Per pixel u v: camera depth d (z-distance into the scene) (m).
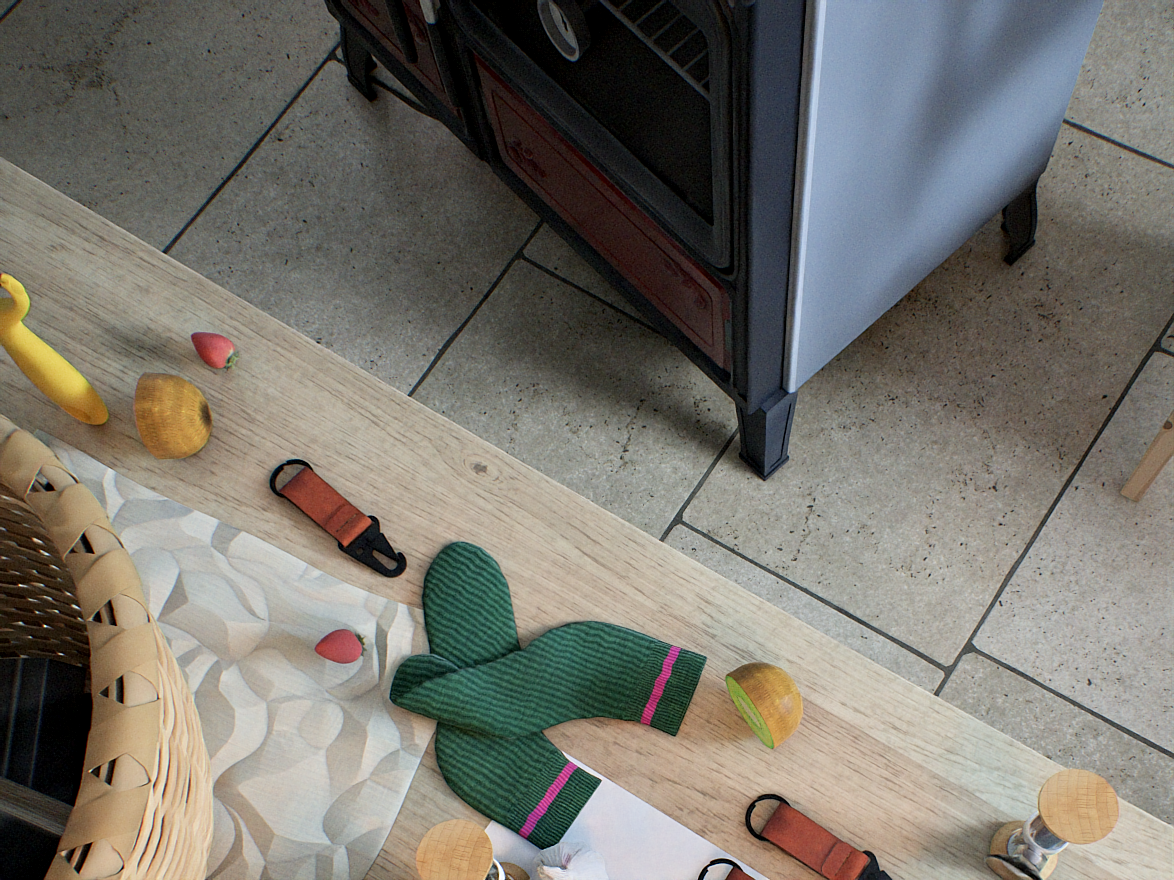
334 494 0.854
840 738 0.790
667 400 1.879
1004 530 1.786
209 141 2.055
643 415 1.873
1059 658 1.722
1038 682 1.714
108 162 2.048
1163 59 2.018
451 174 2.021
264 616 0.834
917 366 1.877
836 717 0.795
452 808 0.787
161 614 0.838
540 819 0.777
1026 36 1.457
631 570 0.834
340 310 1.952
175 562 0.849
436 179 2.019
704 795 0.782
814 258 1.462
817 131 1.269
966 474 1.817
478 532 0.848
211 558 0.849
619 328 1.922
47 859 0.618
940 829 0.769
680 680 0.802
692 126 1.496
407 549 0.846
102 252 0.928
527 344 1.920
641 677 0.805
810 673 0.805
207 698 0.818
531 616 0.827
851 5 1.162
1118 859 0.759
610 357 1.907
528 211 1.994
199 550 0.851
